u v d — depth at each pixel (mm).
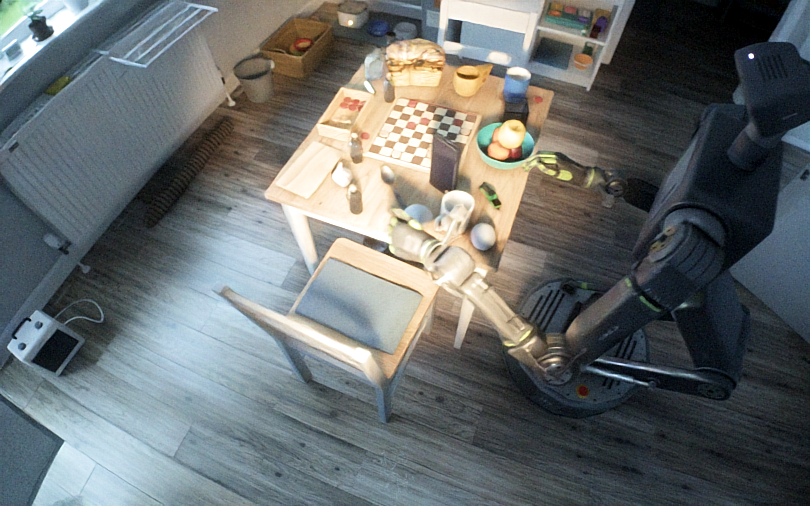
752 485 1423
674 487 1436
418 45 1347
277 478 1452
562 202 2138
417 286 1366
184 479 1434
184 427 1533
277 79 2646
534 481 1459
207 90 2221
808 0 1897
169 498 1397
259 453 1495
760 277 1790
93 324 1742
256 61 2470
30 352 1437
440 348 1720
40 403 1546
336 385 1635
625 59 2850
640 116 2518
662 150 2363
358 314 1288
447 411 1589
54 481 1390
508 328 797
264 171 2222
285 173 1213
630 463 1487
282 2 2741
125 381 1616
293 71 2610
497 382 1650
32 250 1661
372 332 1259
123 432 1510
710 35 3124
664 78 2753
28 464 1406
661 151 2358
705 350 996
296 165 1230
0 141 1313
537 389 1425
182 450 1488
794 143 2438
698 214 680
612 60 2835
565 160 1067
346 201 1180
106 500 1375
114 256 1929
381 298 1317
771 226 640
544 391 1395
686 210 698
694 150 779
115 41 1652
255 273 1893
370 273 1389
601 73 2744
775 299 1778
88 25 1562
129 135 1840
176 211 2075
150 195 2130
